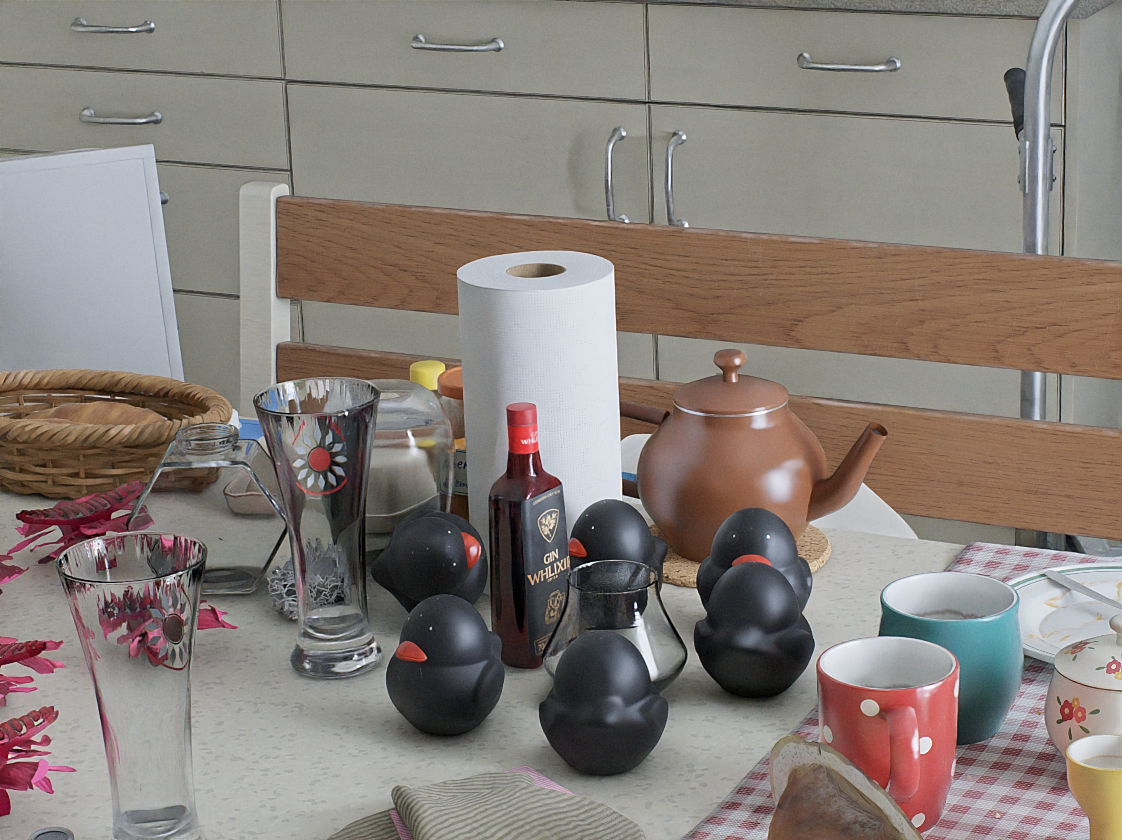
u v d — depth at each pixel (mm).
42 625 1982
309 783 1712
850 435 2608
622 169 3973
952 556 2043
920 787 1592
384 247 2800
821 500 2000
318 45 4141
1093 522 2517
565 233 2707
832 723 1596
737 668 1787
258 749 1764
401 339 4225
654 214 3971
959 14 3686
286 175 4233
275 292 2868
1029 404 3495
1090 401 3844
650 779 1699
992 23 3667
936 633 1695
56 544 2143
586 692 1678
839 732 1593
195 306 4380
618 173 3978
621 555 1907
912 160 3772
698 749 1738
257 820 1665
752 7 3813
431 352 4207
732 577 1792
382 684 1856
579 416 1950
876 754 1584
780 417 2010
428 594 1923
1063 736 1643
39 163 3250
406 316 4209
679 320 2667
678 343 4013
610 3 3907
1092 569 1953
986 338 2533
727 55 3850
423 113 4094
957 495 2571
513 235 2732
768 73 3830
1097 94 3720
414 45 4022
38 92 4397
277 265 2861
